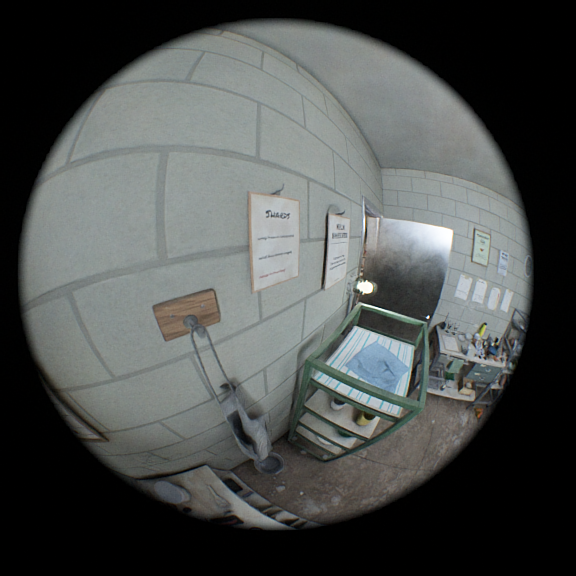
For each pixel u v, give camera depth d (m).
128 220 0.155
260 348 0.430
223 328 0.326
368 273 1.743
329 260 0.560
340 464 0.543
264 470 0.569
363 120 0.593
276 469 0.584
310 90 0.316
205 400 0.316
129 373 0.171
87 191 0.081
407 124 0.418
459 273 0.908
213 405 0.339
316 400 0.646
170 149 0.163
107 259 0.140
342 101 0.457
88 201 0.089
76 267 0.094
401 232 1.295
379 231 1.526
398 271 1.412
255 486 0.372
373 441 0.288
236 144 0.241
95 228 0.113
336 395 0.440
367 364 0.560
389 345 0.646
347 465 0.508
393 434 0.659
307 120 0.355
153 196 0.174
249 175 0.287
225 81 0.143
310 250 0.501
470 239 0.714
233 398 0.316
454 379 0.727
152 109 0.094
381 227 1.461
